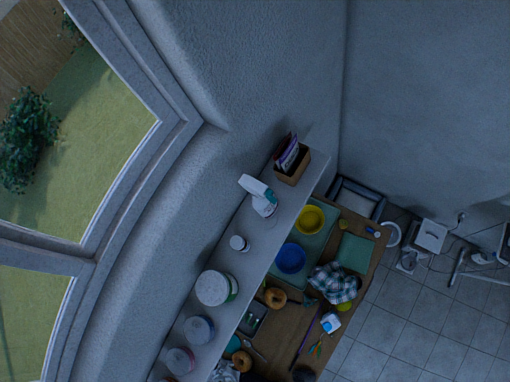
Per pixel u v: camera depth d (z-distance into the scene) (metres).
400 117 1.106
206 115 0.494
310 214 1.117
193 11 0.274
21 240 0.227
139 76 0.354
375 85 1.006
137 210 0.447
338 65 0.915
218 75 0.393
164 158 0.466
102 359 0.353
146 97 0.391
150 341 0.505
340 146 1.636
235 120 0.507
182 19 0.266
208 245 0.629
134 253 0.432
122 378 0.418
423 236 1.579
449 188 1.399
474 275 1.650
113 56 0.287
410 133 1.169
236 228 0.683
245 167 0.643
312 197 1.140
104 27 0.245
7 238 0.200
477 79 0.717
